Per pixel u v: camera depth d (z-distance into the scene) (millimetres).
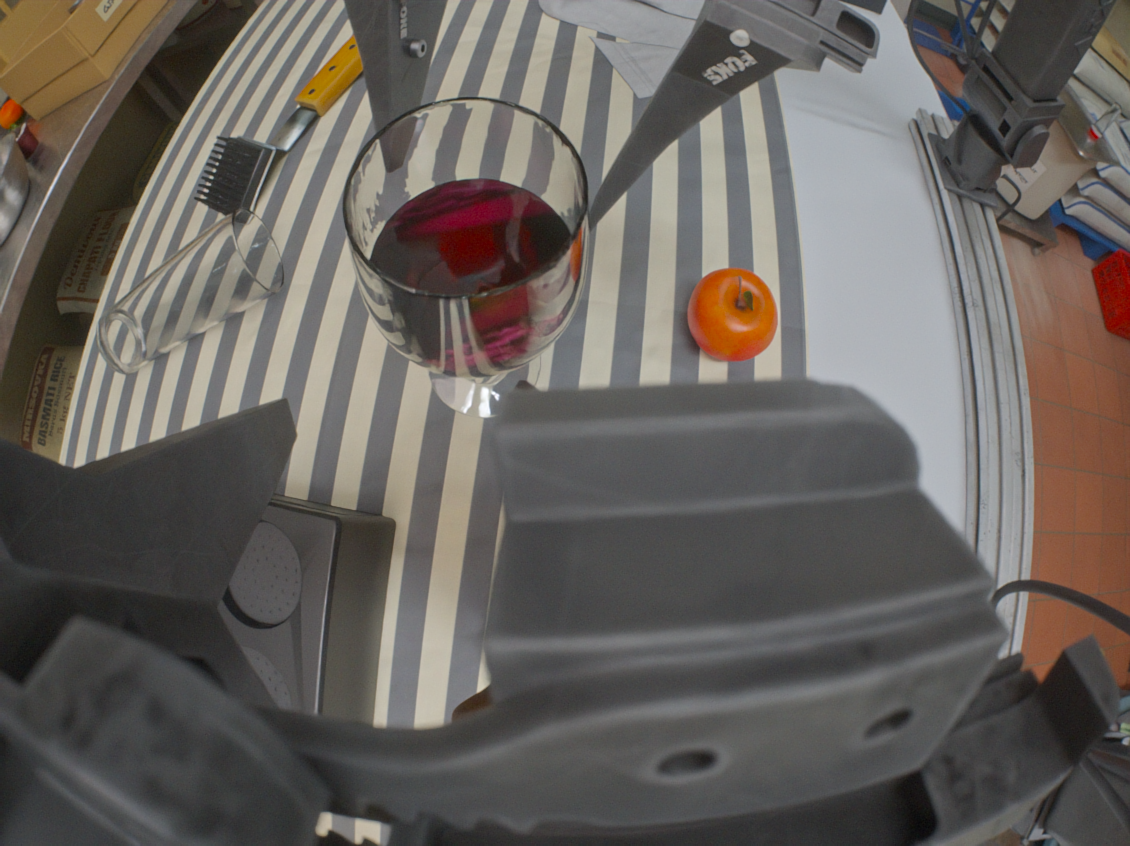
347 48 425
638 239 384
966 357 336
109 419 388
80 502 58
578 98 421
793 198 385
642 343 365
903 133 399
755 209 384
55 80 443
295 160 430
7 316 423
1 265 427
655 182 394
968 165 320
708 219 384
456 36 455
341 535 273
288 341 386
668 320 368
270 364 383
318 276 397
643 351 364
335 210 411
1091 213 1018
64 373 746
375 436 364
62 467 55
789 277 370
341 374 376
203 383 385
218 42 1007
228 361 387
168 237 427
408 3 114
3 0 301
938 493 326
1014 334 317
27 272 444
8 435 787
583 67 430
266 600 275
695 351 362
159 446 78
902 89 414
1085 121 747
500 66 438
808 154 396
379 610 327
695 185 392
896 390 346
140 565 69
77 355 757
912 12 209
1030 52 176
